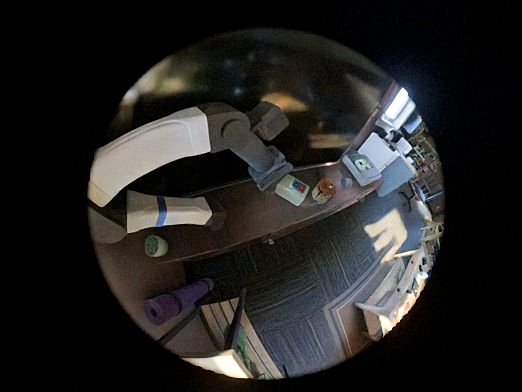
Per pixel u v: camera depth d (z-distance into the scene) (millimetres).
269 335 577
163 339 136
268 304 714
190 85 115
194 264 781
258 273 826
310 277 842
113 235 82
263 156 231
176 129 90
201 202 272
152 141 81
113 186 67
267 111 158
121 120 84
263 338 558
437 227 805
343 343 497
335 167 662
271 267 858
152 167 101
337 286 809
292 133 313
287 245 955
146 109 105
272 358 450
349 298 747
